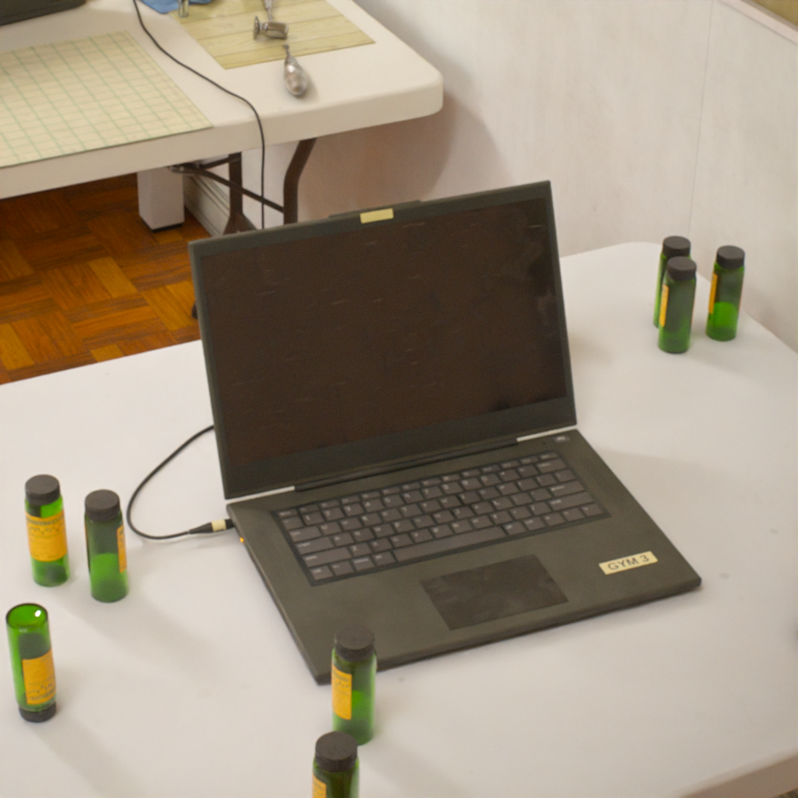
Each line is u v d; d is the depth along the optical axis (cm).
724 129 204.1
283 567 158.9
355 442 169.7
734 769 138.8
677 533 164.5
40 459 175.7
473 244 171.1
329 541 161.7
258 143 243.1
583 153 232.9
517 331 173.3
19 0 267.7
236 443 166.4
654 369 188.0
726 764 139.3
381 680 148.6
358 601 154.8
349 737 129.1
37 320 337.9
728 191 206.0
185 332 333.8
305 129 245.0
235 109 243.4
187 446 177.4
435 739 142.6
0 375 322.1
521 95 244.1
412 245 169.3
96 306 342.0
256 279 165.3
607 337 193.5
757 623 153.6
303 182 319.3
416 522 163.9
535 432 175.0
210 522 164.5
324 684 148.2
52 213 373.9
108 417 181.8
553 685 147.6
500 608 153.6
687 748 141.0
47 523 155.7
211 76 252.8
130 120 240.7
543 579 156.8
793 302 199.2
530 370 174.2
